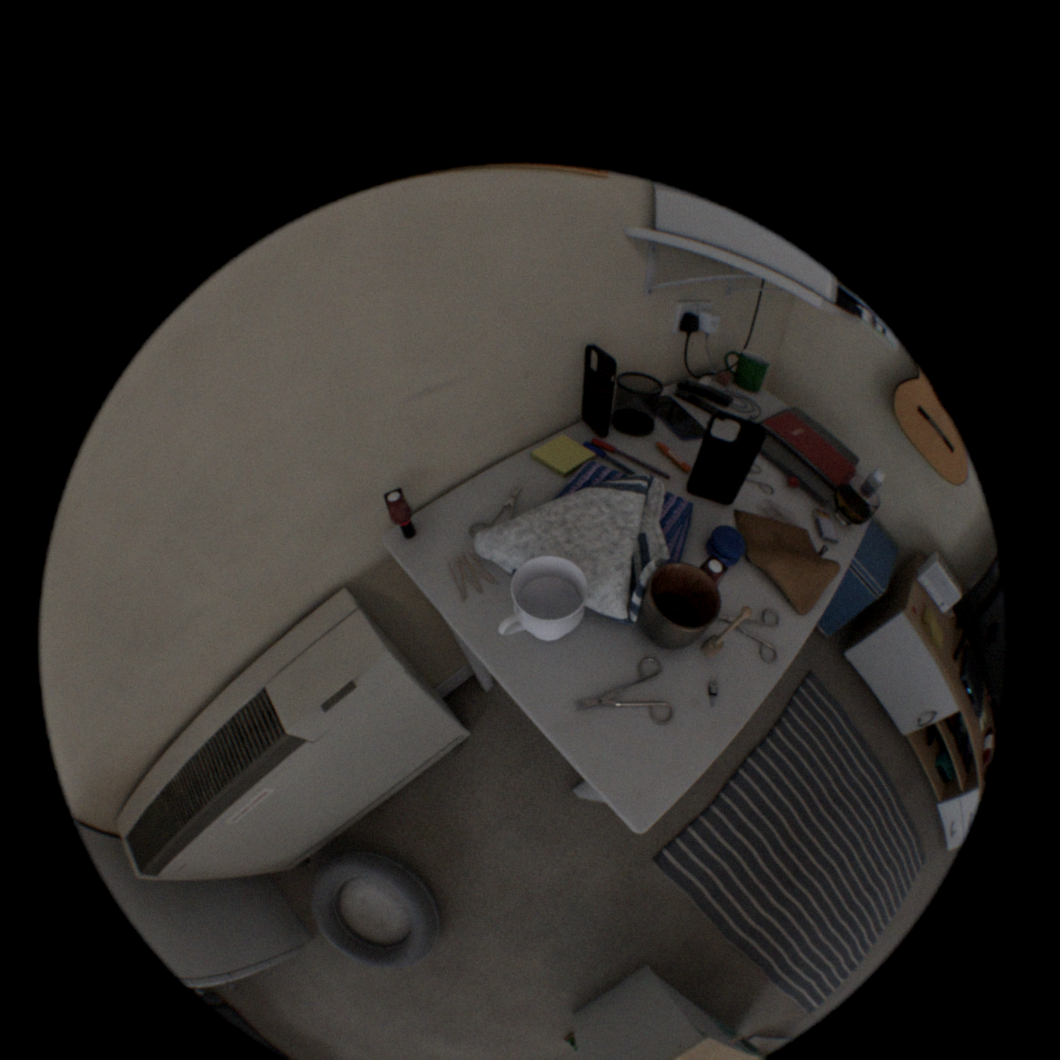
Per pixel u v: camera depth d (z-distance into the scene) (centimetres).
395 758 83.9
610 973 83.0
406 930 86.9
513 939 89.7
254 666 51.0
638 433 60.4
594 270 36.7
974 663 61.1
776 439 59.6
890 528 95.4
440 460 52.7
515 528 46.3
